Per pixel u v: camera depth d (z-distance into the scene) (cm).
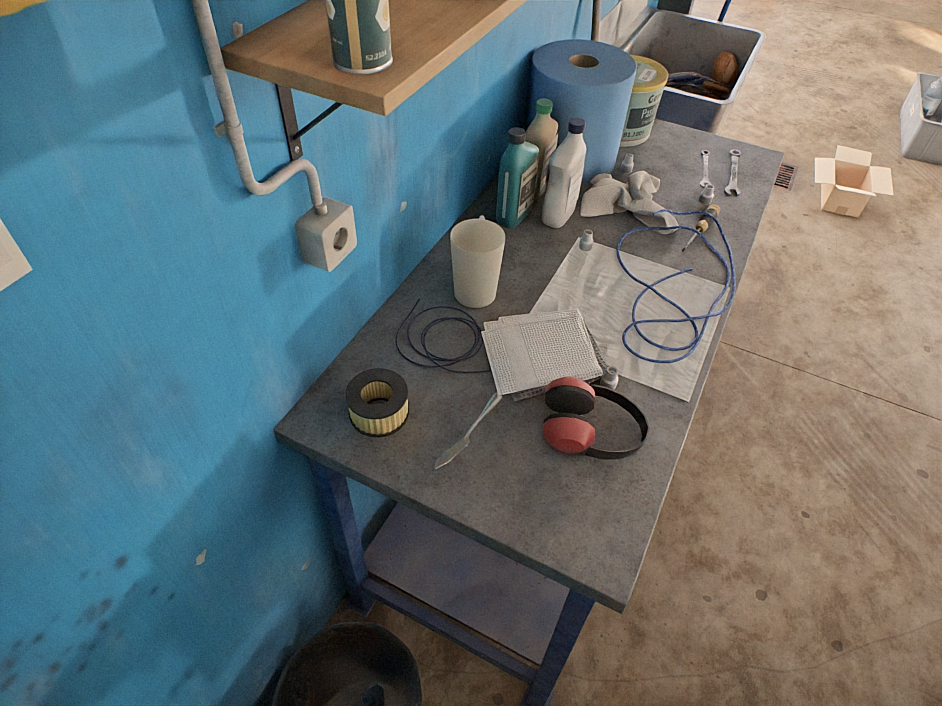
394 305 133.0
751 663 171.2
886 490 207.2
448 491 104.7
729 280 139.9
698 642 174.4
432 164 130.4
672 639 174.8
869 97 385.4
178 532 98.2
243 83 76.7
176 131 70.5
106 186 65.2
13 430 65.9
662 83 165.1
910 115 349.2
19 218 58.4
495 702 163.4
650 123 174.1
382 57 67.9
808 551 192.6
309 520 140.2
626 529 101.1
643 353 125.8
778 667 170.7
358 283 120.7
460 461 108.6
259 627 137.2
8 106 54.1
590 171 161.6
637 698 164.9
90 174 63.1
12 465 67.3
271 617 140.9
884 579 187.5
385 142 110.8
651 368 123.2
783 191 317.6
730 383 235.2
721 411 226.6
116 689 98.7
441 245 146.2
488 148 154.4
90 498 79.1
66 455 73.3
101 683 94.8
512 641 155.6
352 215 100.3
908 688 168.1
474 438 111.7
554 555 98.0
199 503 100.4
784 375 238.4
